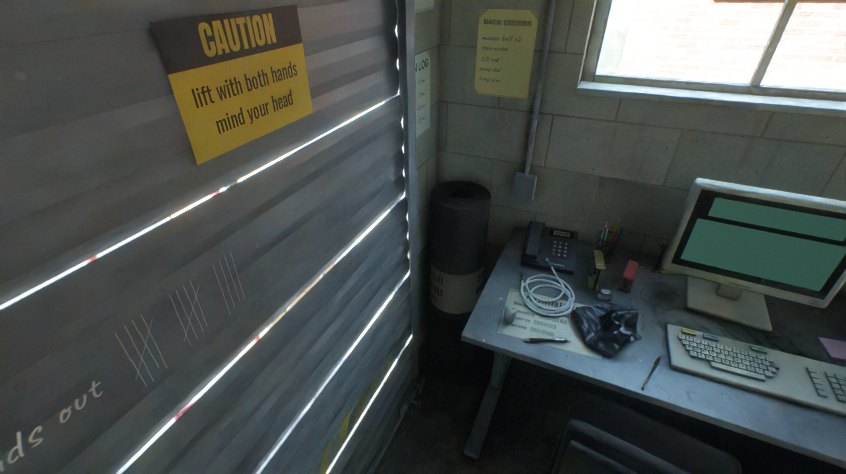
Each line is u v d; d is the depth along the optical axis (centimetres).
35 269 50.1
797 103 121.4
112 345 59.7
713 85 132.8
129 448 66.2
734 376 112.5
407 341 175.7
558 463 94.5
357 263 119.5
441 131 170.4
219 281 75.2
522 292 140.7
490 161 168.2
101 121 53.2
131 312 61.5
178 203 65.3
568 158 154.8
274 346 92.6
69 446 57.7
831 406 105.4
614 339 119.0
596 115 143.4
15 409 50.9
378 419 160.1
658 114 135.8
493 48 146.0
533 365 207.4
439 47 152.8
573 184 159.0
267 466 100.4
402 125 129.5
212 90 65.8
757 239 121.1
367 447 156.8
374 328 139.3
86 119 51.9
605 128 144.4
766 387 109.7
